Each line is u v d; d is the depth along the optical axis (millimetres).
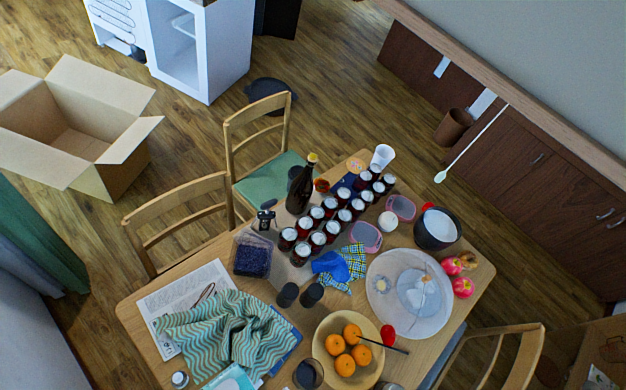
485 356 1890
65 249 1367
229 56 2342
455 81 2869
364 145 2612
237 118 1411
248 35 2443
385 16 3934
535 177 2199
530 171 2204
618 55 232
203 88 2303
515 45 273
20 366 889
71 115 1934
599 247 2122
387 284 1205
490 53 289
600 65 241
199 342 954
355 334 1037
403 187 1505
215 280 1066
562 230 2239
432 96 3093
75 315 1515
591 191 2002
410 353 1096
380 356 1042
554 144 2023
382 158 1414
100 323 1522
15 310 1101
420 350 1110
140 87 1811
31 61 2262
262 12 2908
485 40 287
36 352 1047
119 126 1881
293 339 1004
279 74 2842
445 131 2725
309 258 1194
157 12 2196
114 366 1446
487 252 2317
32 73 2209
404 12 317
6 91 1654
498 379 1835
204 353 947
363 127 2729
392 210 1385
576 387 1524
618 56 232
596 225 2072
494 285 2177
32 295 1374
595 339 1695
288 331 1008
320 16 3558
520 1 257
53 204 1767
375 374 1010
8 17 2435
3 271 1228
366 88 3040
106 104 1760
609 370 1616
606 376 1572
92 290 1588
